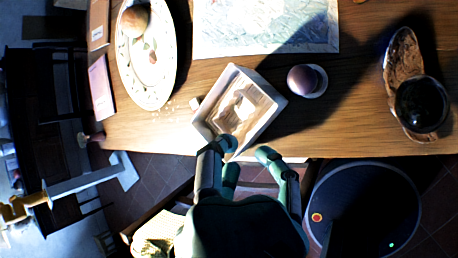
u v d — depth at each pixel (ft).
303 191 1.691
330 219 2.825
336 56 1.039
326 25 1.028
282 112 1.246
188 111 1.601
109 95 2.093
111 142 2.287
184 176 5.309
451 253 2.417
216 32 1.368
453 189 2.411
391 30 0.867
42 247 5.939
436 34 0.747
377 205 2.451
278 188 1.919
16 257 4.914
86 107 7.705
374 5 0.883
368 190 2.502
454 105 0.755
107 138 2.325
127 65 1.824
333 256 2.135
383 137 0.980
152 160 5.869
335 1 0.976
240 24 1.275
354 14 0.946
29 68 5.160
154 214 1.779
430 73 0.802
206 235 0.365
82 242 7.543
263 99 1.108
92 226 8.131
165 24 1.512
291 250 0.356
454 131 0.770
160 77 1.660
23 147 4.971
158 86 1.659
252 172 4.304
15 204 3.595
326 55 1.065
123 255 8.707
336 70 1.053
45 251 6.004
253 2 1.206
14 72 4.670
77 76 7.865
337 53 1.034
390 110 0.942
